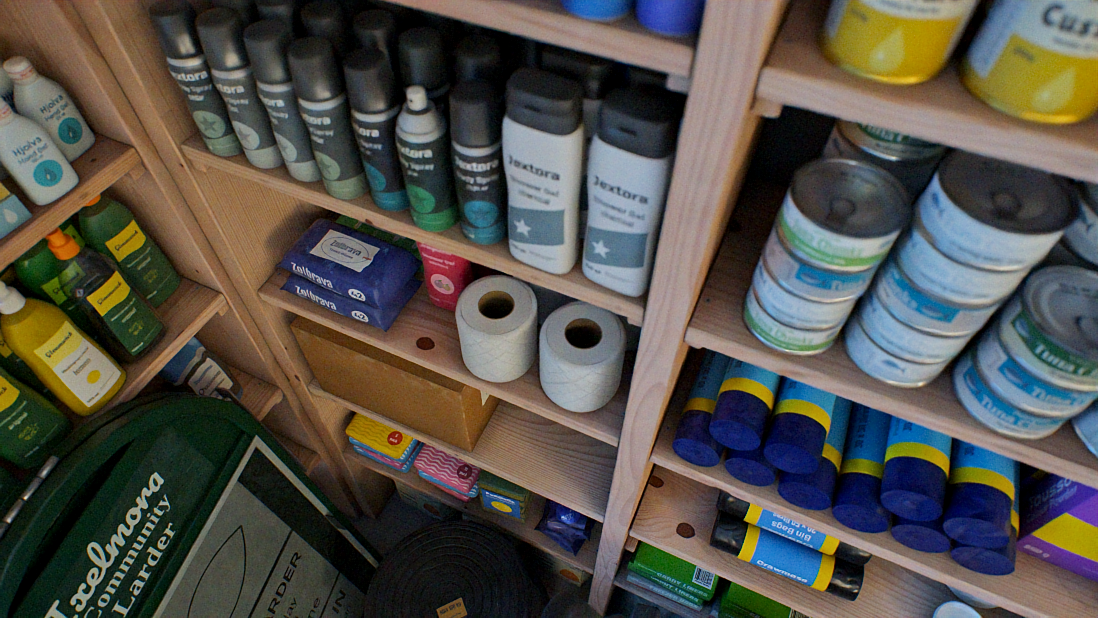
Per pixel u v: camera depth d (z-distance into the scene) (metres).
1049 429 0.521
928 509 0.676
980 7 0.431
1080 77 0.341
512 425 1.111
